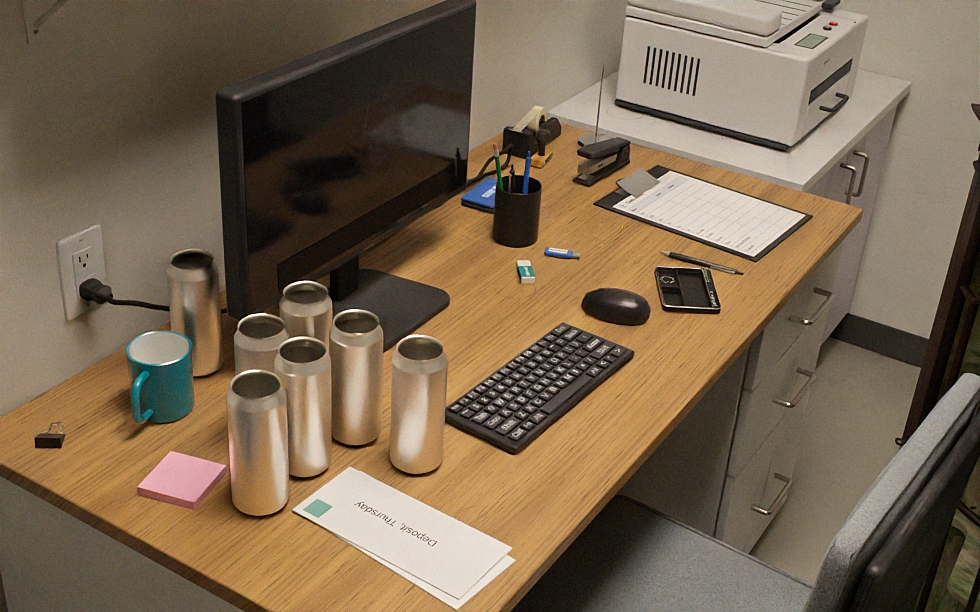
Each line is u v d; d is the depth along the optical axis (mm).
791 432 2461
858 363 3232
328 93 1634
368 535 1445
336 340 1519
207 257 1676
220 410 1647
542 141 2354
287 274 1681
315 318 1573
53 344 1658
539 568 1426
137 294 1766
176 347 1641
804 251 2131
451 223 2151
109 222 1675
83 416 1620
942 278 3108
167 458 1535
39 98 1512
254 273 1620
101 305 1712
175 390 1595
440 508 1500
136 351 1622
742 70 2509
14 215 1535
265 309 1666
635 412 1694
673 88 2608
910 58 2938
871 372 3198
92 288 1649
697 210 2238
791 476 2806
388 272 1991
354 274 1889
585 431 1650
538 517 1495
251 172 1551
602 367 1758
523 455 1598
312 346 1509
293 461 1515
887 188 3094
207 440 1590
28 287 1590
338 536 1444
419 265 2017
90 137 1600
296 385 1459
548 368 1745
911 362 3237
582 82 2770
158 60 1659
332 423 1586
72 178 1596
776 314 1986
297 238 1676
